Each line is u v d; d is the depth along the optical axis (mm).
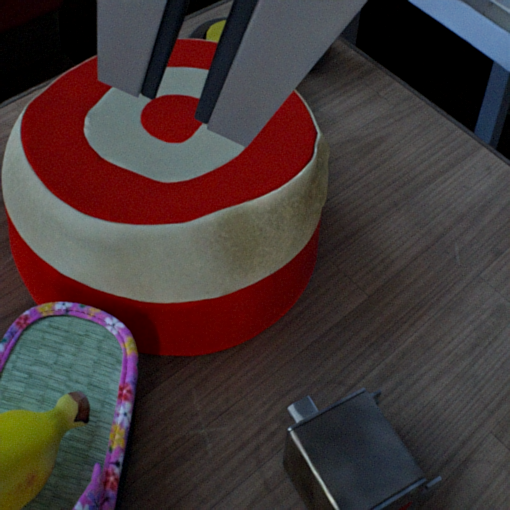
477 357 419
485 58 1745
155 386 394
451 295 446
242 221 379
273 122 417
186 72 450
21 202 399
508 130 1717
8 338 361
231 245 379
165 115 419
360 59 588
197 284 380
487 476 373
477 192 503
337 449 344
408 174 509
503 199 500
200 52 465
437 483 349
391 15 1626
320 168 415
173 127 413
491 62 1736
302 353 413
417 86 1794
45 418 324
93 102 433
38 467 307
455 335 427
